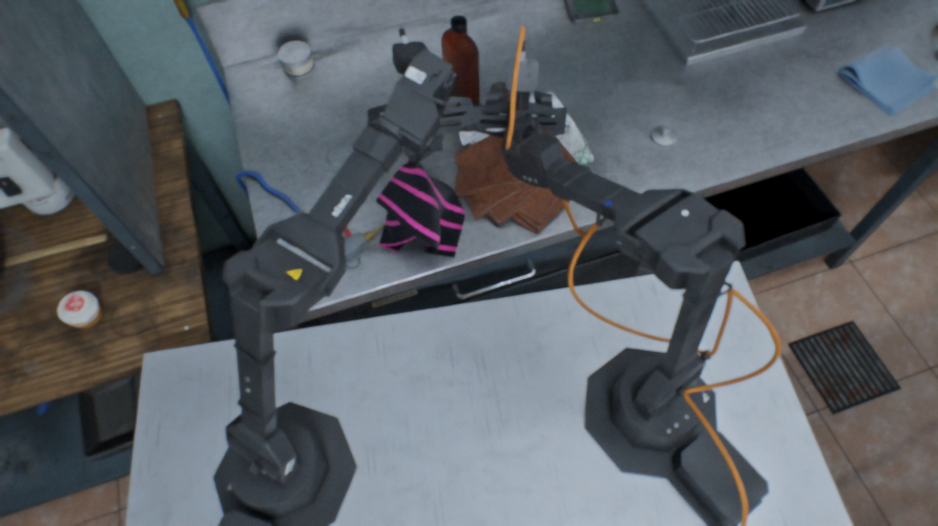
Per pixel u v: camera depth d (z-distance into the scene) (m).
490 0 1.532
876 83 1.366
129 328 1.184
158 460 0.990
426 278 1.177
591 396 1.018
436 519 0.938
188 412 1.027
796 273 2.116
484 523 0.934
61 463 1.633
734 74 1.399
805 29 1.467
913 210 2.233
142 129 1.385
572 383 1.039
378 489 0.961
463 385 1.041
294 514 0.937
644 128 1.326
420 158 0.966
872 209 1.866
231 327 1.817
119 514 1.776
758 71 1.403
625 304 1.109
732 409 1.012
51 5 1.087
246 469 0.900
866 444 1.832
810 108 1.345
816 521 0.927
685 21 1.419
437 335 1.086
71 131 1.010
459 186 1.248
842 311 2.044
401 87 0.758
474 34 1.480
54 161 0.943
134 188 1.220
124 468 1.623
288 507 0.904
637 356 1.051
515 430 1.002
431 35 1.482
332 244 0.705
